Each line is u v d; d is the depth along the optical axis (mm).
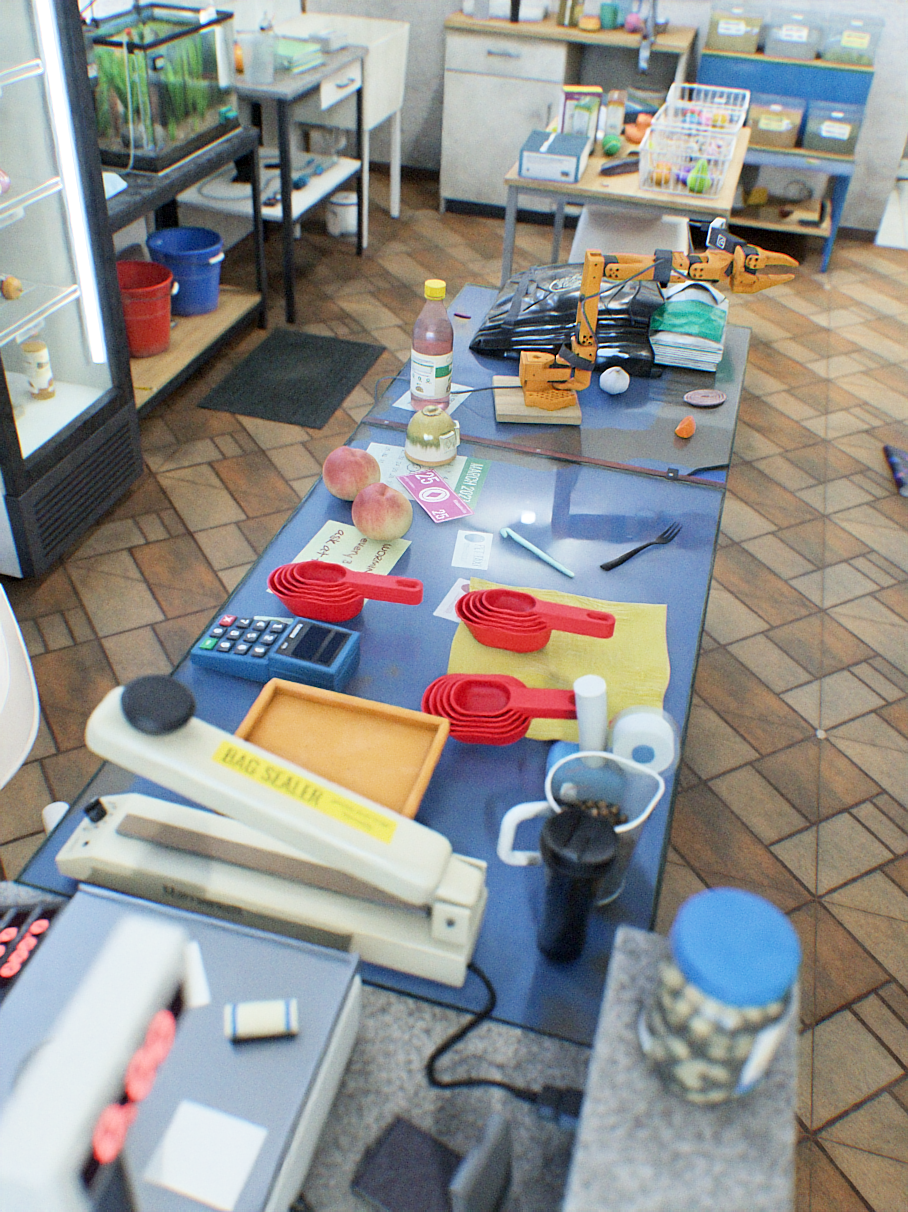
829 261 5232
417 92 5657
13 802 2320
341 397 3849
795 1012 773
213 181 4372
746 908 689
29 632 2762
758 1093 723
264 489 3354
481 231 5311
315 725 1190
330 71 4106
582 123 3551
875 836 2370
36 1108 457
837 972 2093
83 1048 479
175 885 1009
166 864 1016
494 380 1923
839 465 3660
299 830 930
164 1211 724
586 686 1095
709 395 1947
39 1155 442
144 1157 751
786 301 4798
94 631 2778
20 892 1043
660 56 5231
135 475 3251
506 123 5143
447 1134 880
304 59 4049
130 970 511
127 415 3133
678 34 4921
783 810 2416
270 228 5141
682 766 2508
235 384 3886
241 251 4894
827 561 3203
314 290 4619
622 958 800
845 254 5322
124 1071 488
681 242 3985
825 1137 1836
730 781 2478
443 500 1633
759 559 3192
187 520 3198
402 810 1100
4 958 907
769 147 4844
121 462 3155
